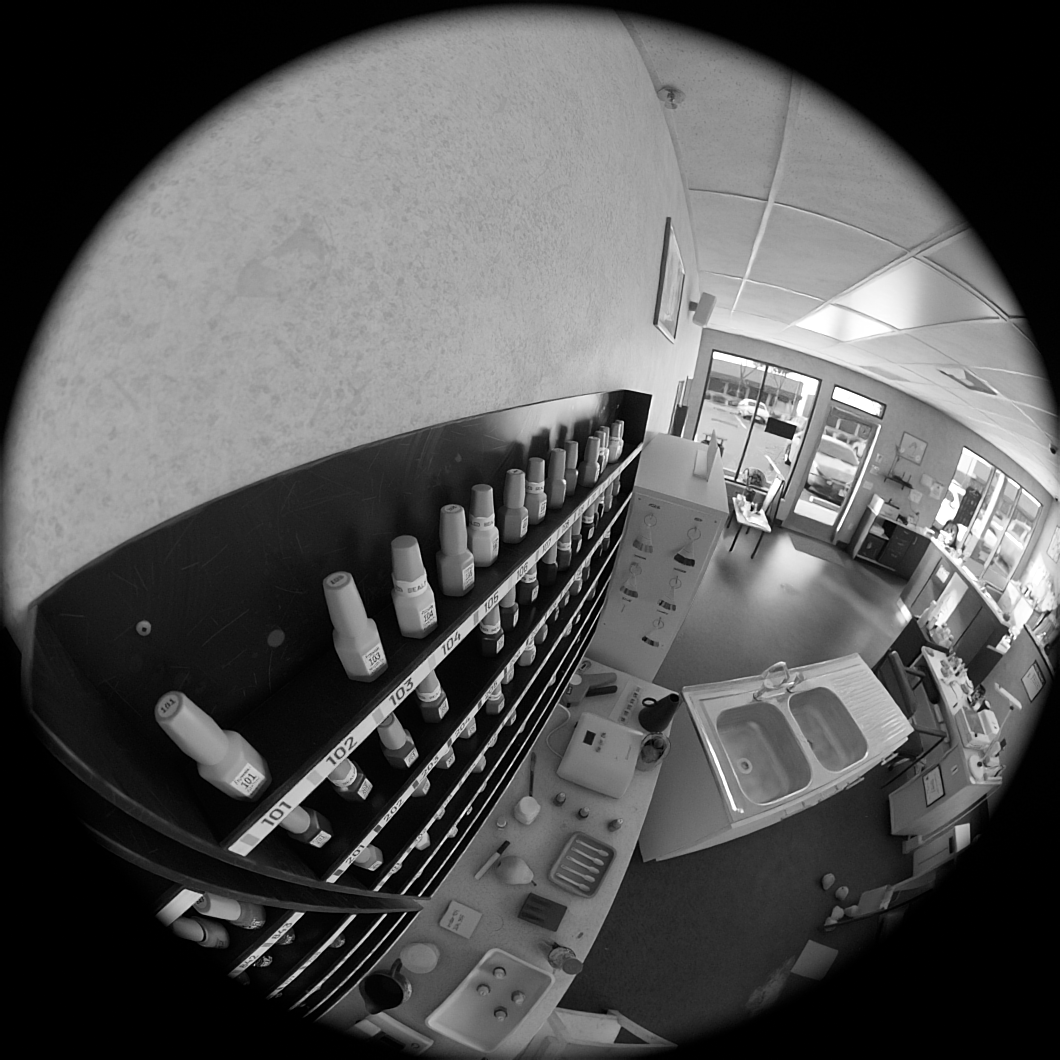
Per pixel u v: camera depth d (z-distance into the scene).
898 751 1.091
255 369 0.119
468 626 0.247
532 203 0.238
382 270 0.156
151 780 0.065
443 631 0.241
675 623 1.096
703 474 1.122
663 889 1.017
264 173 0.069
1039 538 1.681
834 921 0.547
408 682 0.194
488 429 0.311
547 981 0.336
